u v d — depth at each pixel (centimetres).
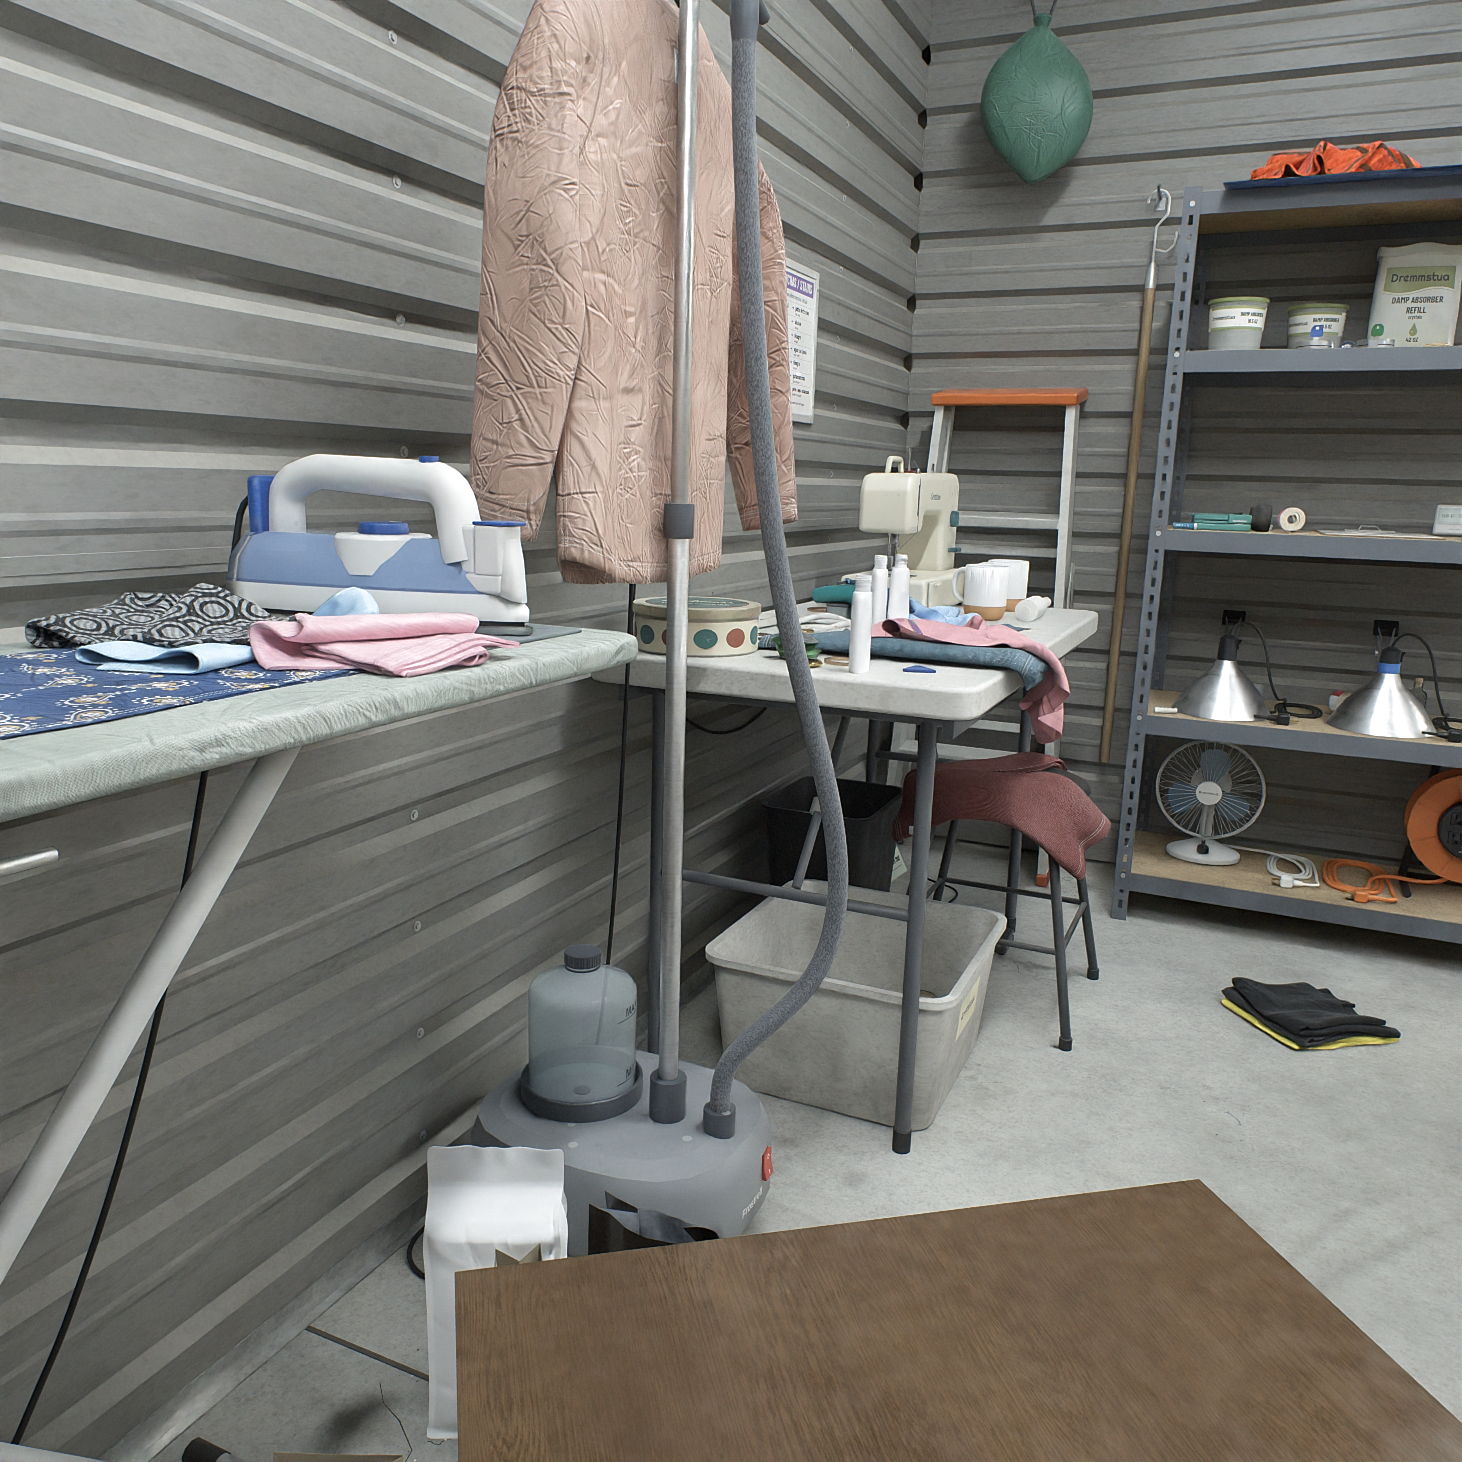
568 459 117.0
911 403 320.8
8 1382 105.8
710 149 137.3
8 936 101.2
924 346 316.6
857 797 258.2
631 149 120.2
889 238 291.5
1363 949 266.1
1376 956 262.3
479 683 84.4
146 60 104.4
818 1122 187.5
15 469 97.2
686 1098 157.7
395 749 144.4
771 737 257.3
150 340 107.3
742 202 126.9
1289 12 270.4
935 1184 171.8
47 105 96.3
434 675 82.0
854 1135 184.1
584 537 118.3
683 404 134.2
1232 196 244.2
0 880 99.9
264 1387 130.3
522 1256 119.6
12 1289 107.5
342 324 129.8
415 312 141.4
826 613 218.9
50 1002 105.6
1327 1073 208.3
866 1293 82.1
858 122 266.1
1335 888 269.3
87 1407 115.4
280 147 120.6
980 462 315.8
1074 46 289.5
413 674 81.2
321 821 134.2
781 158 232.4
